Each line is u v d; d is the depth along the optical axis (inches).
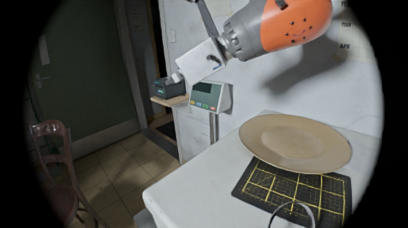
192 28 38.41
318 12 9.02
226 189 13.21
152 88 102.20
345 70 20.25
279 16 9.72
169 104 40.75
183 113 53.17
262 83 30.36
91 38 63.11
